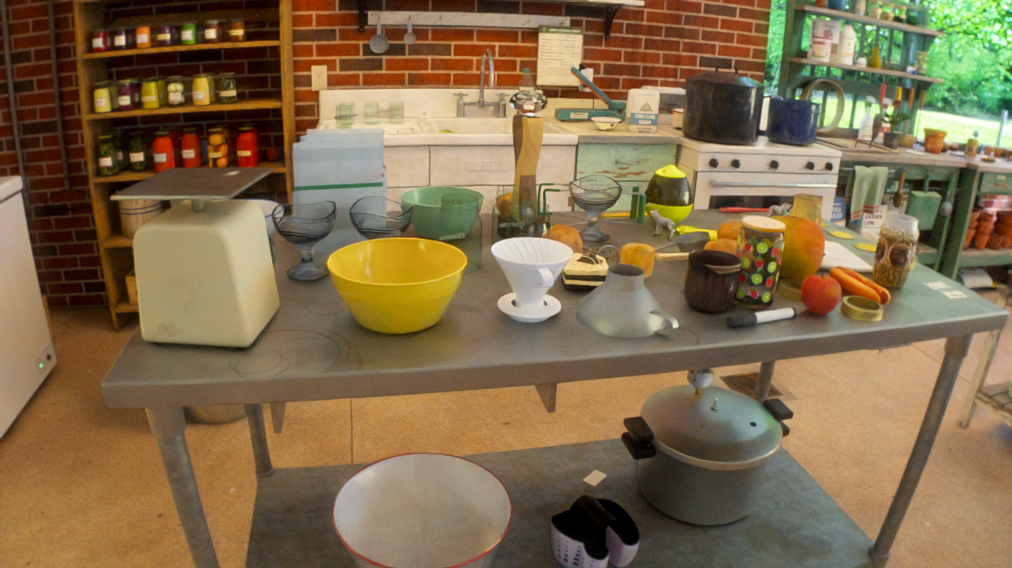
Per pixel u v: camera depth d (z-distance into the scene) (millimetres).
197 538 888
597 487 1583
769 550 1361
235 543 1645
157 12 2620
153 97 2498
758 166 2710
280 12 2467
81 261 2935
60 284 2947
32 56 2534
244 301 817
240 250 812
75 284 2967
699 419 1465
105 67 2616
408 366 820
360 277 988
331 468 1608
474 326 939
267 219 1172
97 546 1548
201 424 2166
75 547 1527
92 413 2154
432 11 2909
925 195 3213
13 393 1994
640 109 2730
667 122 3168
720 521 1431
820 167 2782
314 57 2869
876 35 3411
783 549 1362
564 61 3074
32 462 1838
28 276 2179
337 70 2914
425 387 828
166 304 807
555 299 999
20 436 1958
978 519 1737
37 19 2480
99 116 2435
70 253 2907
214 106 2544
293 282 1070
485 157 2610
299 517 1426
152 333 822
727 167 2679
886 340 987
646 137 2705
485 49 2838
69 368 2438
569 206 2764
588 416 2348
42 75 2577
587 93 3209
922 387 2553
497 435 2219
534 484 1589
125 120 2758
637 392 2516
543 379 862
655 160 2771
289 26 2670
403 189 2585
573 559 1294
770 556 1343
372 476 1438
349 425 2232
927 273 1235
